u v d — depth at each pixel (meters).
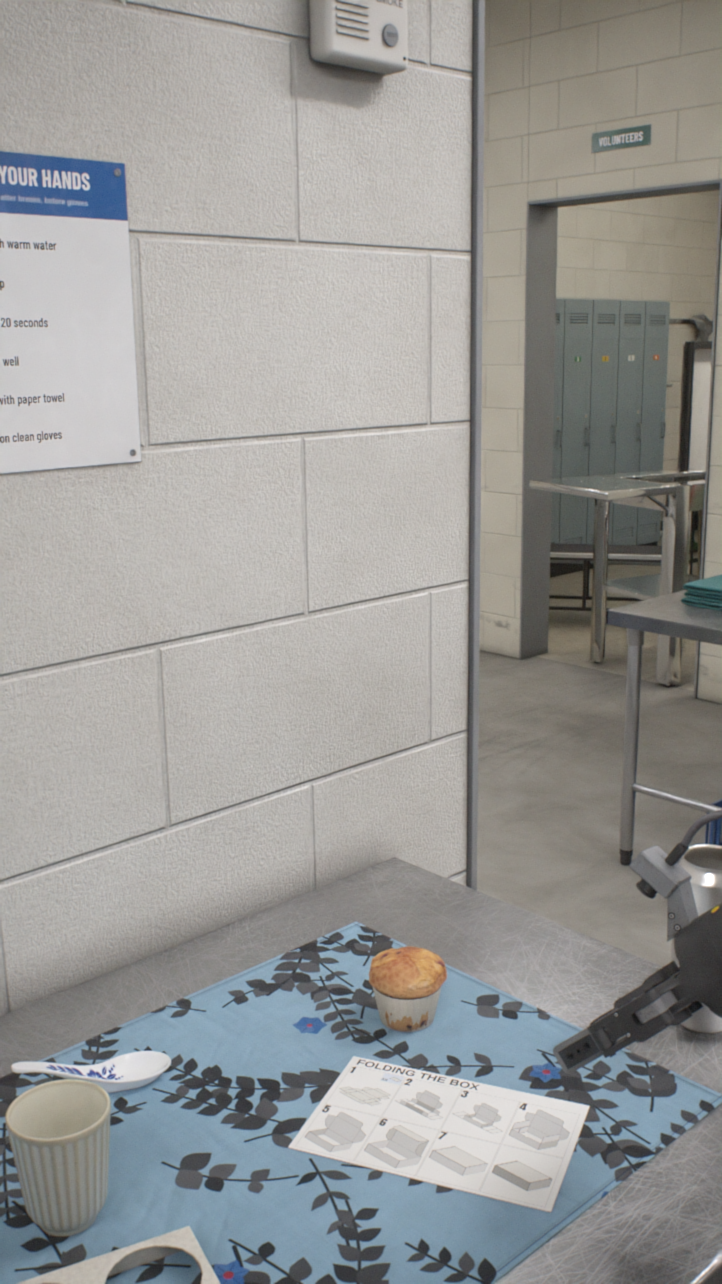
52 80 1.079
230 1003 1.200
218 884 1.374
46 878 1.216
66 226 1.110
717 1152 0.968
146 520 1.226
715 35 4.728
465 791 1.649
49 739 1.192
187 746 1.311
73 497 1.165
